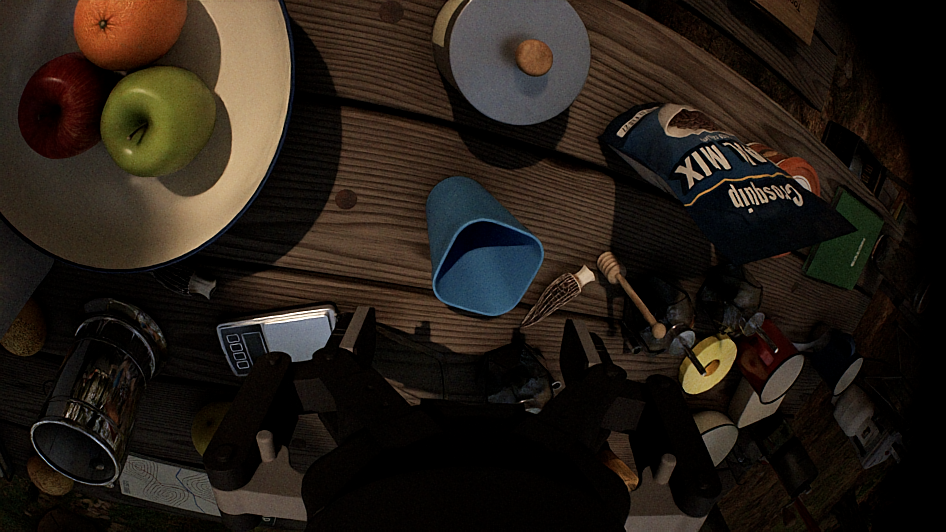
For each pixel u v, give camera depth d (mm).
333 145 343
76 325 393
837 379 516
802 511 1620
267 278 402
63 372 326
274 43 267
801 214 224
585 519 71
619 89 332
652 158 300
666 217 406
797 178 311
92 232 313
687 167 260
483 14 239
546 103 274
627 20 297
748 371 500
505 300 325
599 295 451
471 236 382
